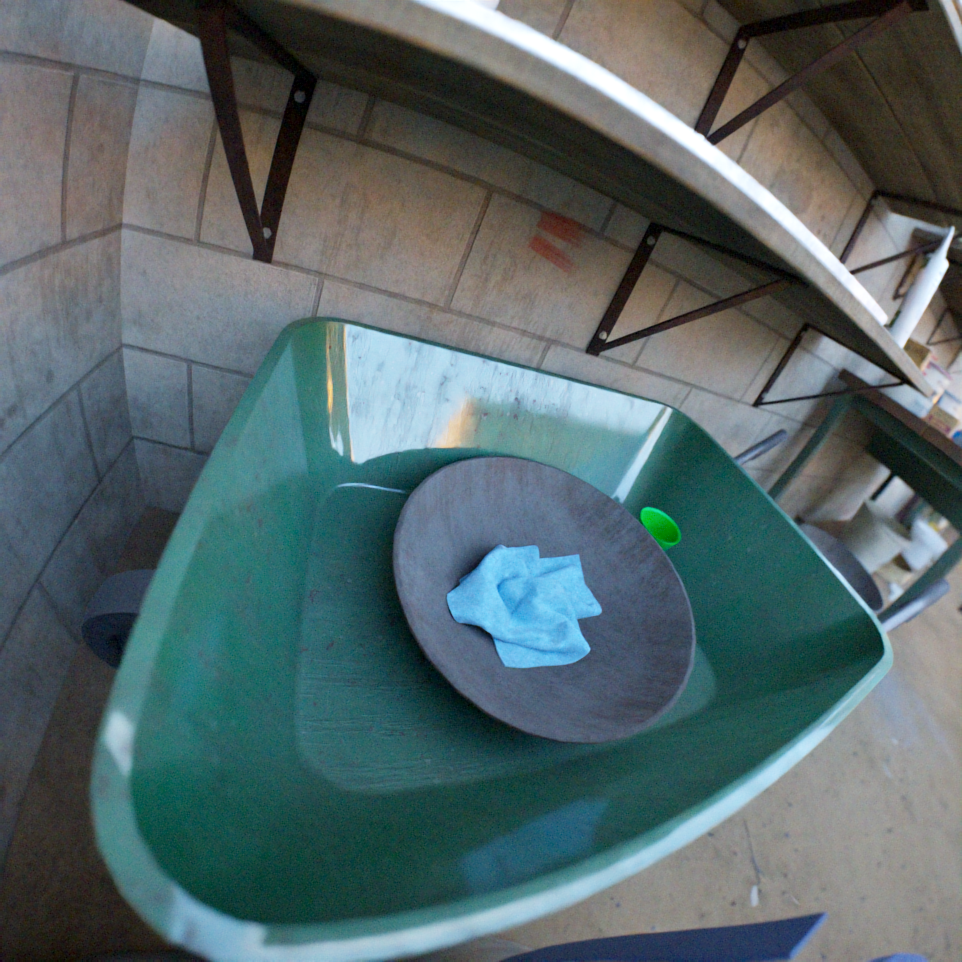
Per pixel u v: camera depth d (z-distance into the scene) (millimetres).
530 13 430
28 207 243
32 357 300
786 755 179
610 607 514
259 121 423
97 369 445
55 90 219
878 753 655
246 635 228
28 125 205
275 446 356
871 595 956
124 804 70
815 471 1342
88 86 261
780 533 515
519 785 259
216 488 224
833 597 408
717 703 422
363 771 257
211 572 198
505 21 205
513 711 296
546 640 437
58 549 365
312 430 500
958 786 517
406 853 133
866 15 296
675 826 133
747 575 523
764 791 557
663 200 385
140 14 280
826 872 370
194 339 543
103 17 231
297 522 408
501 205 568
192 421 611
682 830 131
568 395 669
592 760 309
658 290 712
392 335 545
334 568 440
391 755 279
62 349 355
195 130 401
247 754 175
